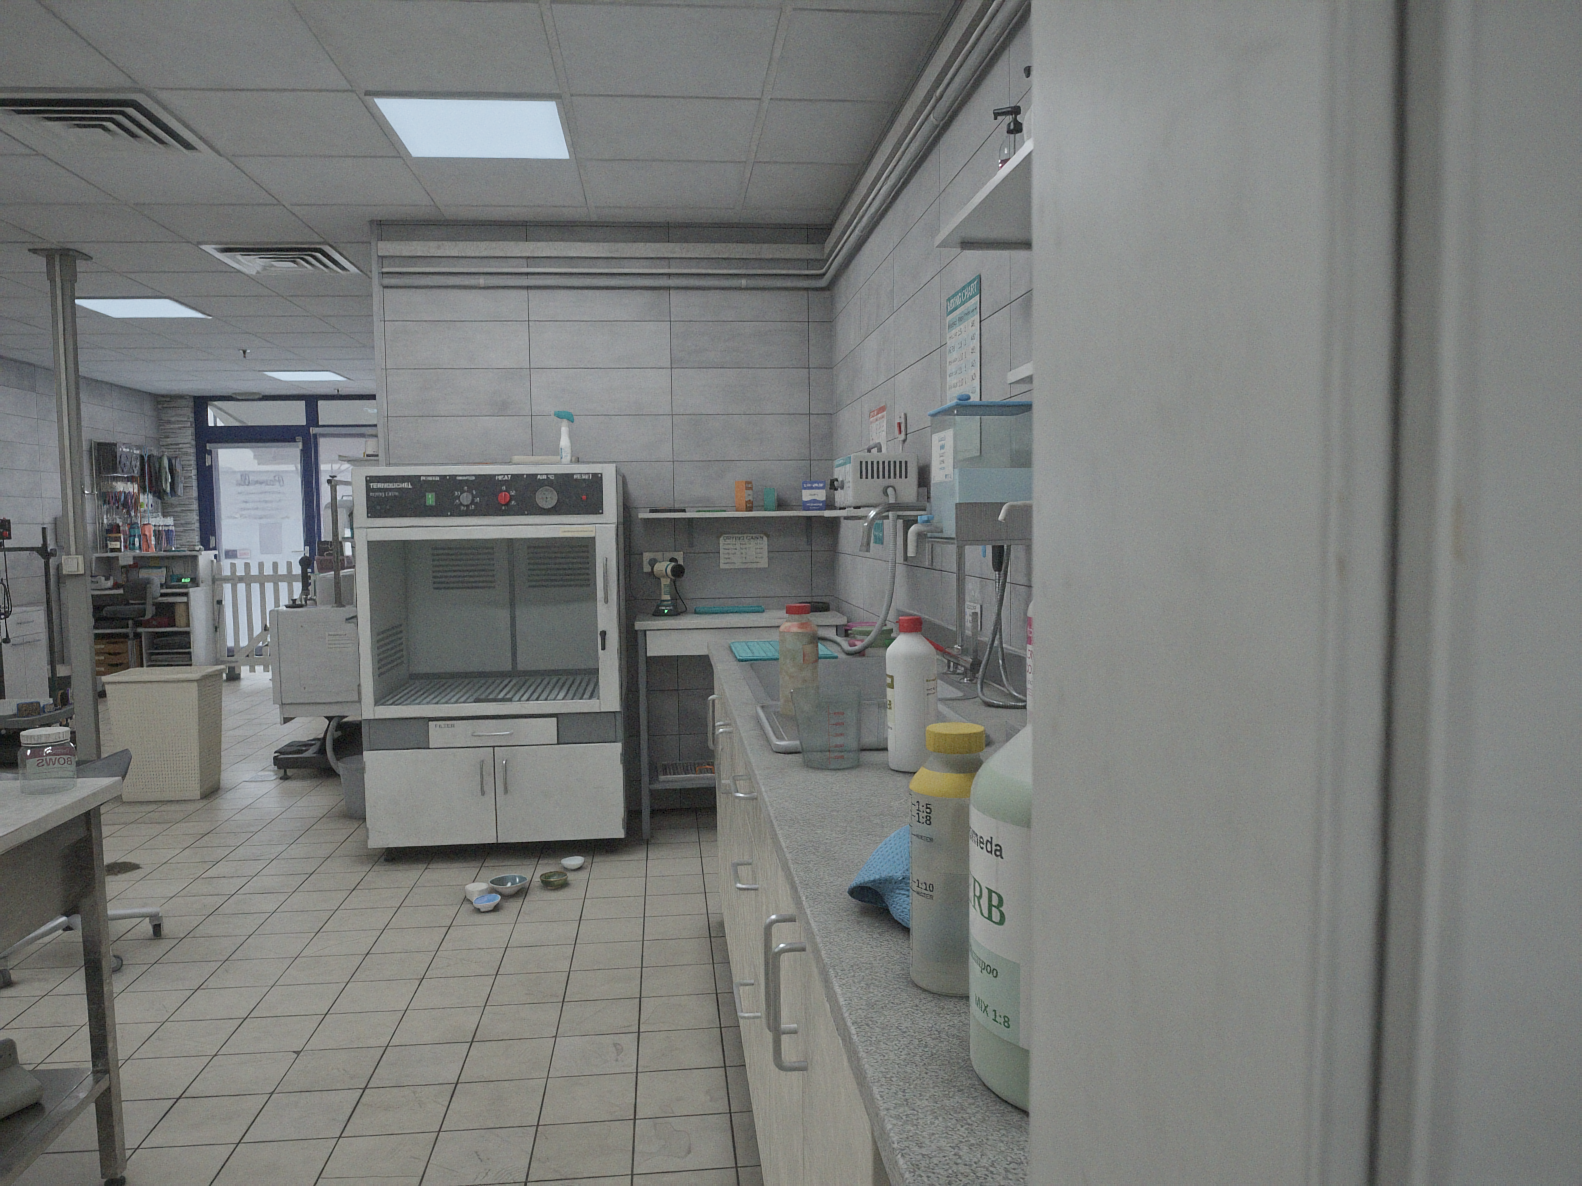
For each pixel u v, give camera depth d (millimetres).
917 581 3296
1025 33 2219
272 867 4137
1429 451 138
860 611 4271
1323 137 145
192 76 3077
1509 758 139
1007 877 687
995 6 2280
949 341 2851
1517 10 132
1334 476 146
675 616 4608
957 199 2757
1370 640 147
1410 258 140
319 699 5544
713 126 3570
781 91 3284
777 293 4800
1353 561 146
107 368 8620
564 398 4737
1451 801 139
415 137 3592
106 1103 2093
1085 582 232
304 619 5509
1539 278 135
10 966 3203
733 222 4758
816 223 4771
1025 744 1661
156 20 2727
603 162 3911
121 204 4289
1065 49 236
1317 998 151
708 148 3782
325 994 3003
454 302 4661
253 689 8716
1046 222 250
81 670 5114
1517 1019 142
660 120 3508
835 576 4876
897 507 2531
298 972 3154
